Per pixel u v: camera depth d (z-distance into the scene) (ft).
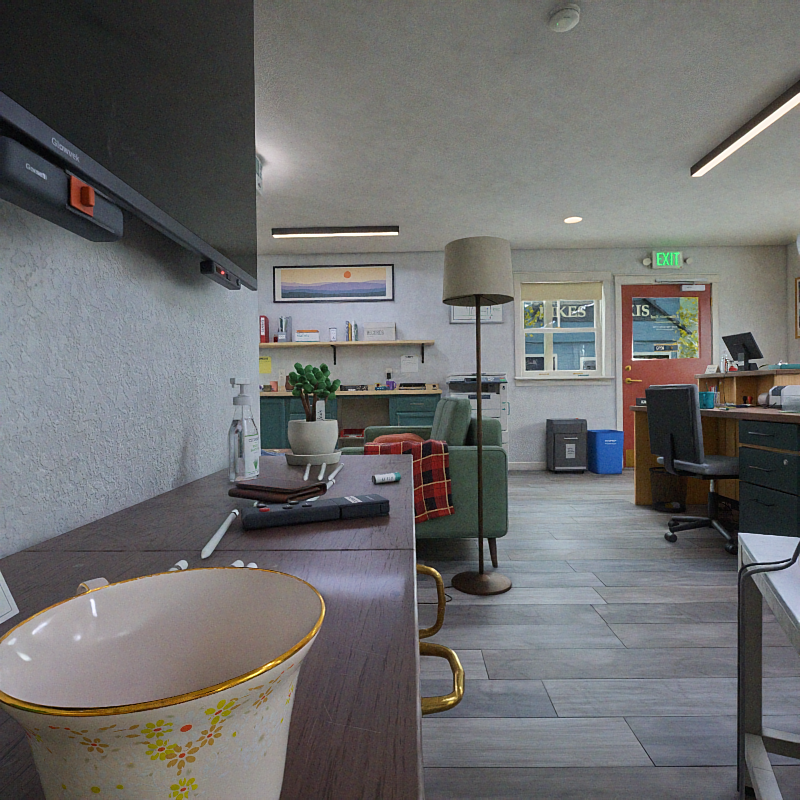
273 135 9.996
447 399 11.039
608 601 6.795
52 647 0.526
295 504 1.951
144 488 2.568
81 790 0.400
